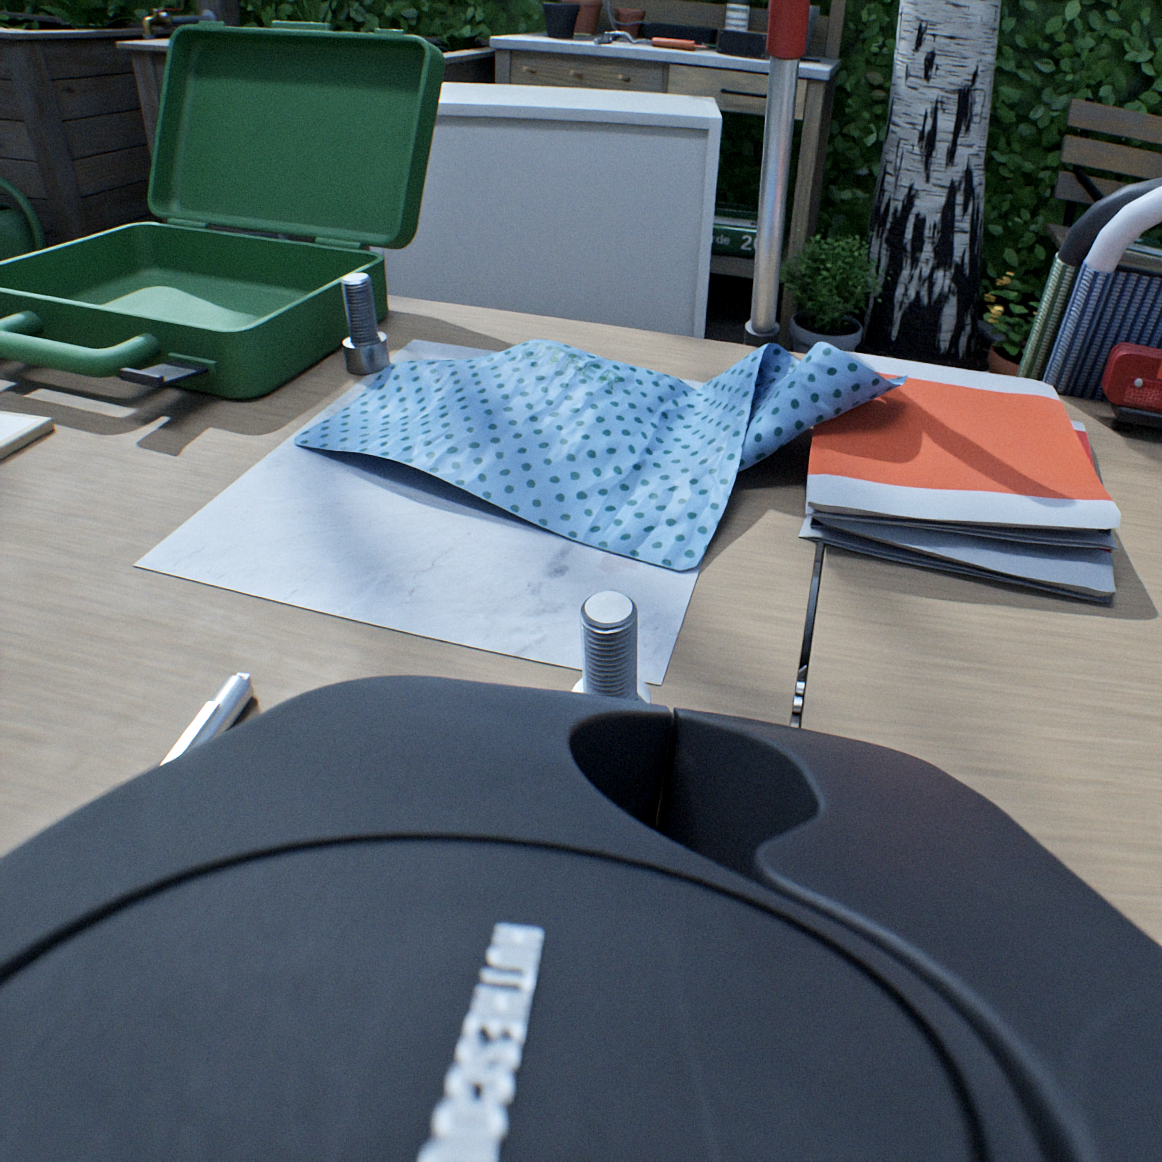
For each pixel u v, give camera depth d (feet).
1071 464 1.562
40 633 0.977
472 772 0.177
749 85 7.118
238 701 0.913
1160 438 1.963
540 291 6.004
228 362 1.530
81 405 1.484
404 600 1.158
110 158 8.109
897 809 0.206
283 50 2.059
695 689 1.098
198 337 1.512
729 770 0.290
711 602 1.259
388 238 1.992
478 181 5.539
